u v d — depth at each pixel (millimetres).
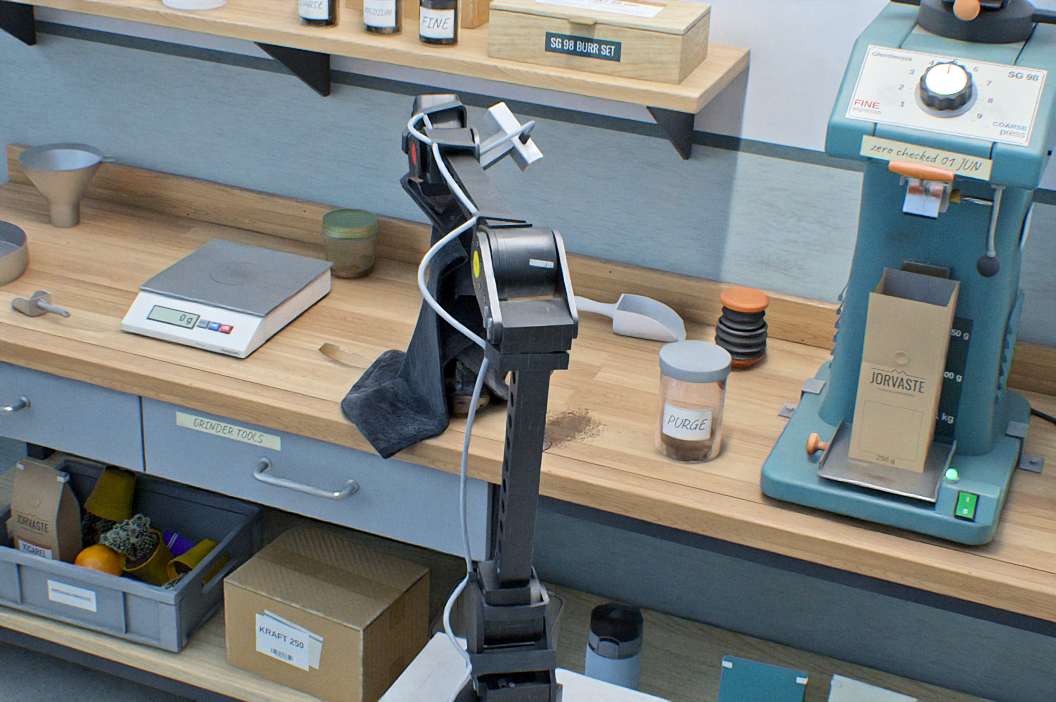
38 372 2567
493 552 2401
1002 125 1961
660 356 2256
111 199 3039
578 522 2954
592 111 2642
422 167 2057
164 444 2526
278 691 2683
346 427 2353
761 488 2199
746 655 2821
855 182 2524
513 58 2389
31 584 2812
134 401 2516
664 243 2683
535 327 1613
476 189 1857
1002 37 2066
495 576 1804
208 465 2509
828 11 2440
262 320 2526
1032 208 2439
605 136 2650
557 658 2791
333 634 2599
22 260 2727
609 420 2386
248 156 2919
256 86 2858
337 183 2872
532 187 2733
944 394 2224
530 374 1644
